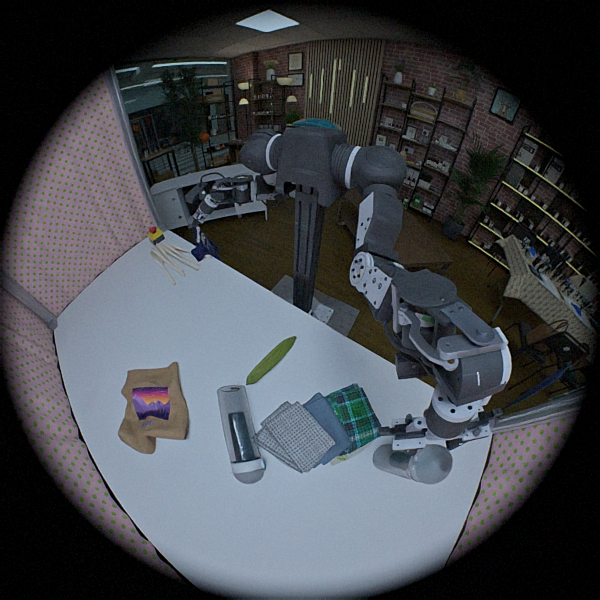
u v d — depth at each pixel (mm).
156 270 746
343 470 375
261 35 1228
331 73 1780
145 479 307
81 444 297
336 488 347
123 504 244
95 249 662
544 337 736
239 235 2110
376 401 481
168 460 355
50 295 511
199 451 384
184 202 1945
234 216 2364
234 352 556
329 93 2068
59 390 365
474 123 1296
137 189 717
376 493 332
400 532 254
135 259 794
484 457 336
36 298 441
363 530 271
